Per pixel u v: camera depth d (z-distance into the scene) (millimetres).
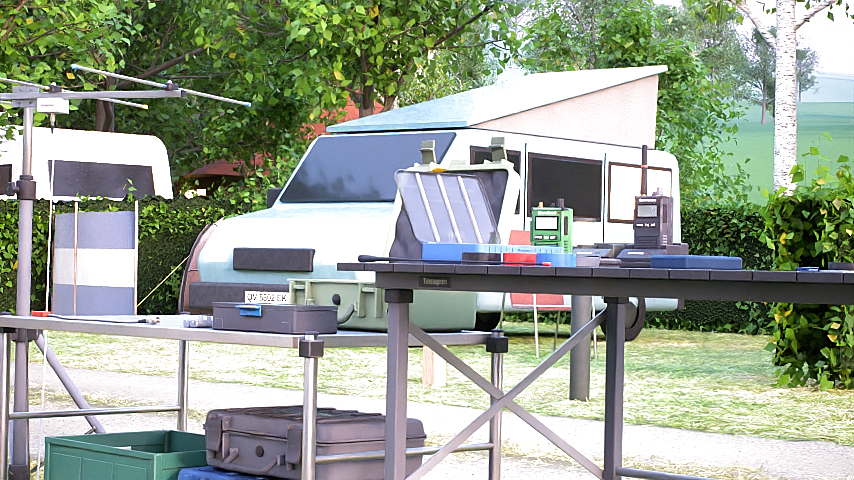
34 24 17470
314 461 2793
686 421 8203
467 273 2517
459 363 2854
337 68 26289
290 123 30315
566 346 3039
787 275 2131
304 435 2790
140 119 40830
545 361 3000
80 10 18158
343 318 3030
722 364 13400
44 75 17666
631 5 36562
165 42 32823
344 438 2946
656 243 2925
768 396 10206
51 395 9039
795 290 2203
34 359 12136
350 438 2955
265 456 3039
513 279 2546
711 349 15486
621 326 3103
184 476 3168
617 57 36493
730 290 2273
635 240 2955
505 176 3203
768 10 23298
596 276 2346
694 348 16195
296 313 2844
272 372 11203
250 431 3041
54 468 3450
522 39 36571
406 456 2949
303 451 2791
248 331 2920
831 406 9340
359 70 27716
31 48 17431
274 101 29634
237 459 3099
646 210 2940
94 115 36131
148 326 3068
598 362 13402
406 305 2726
